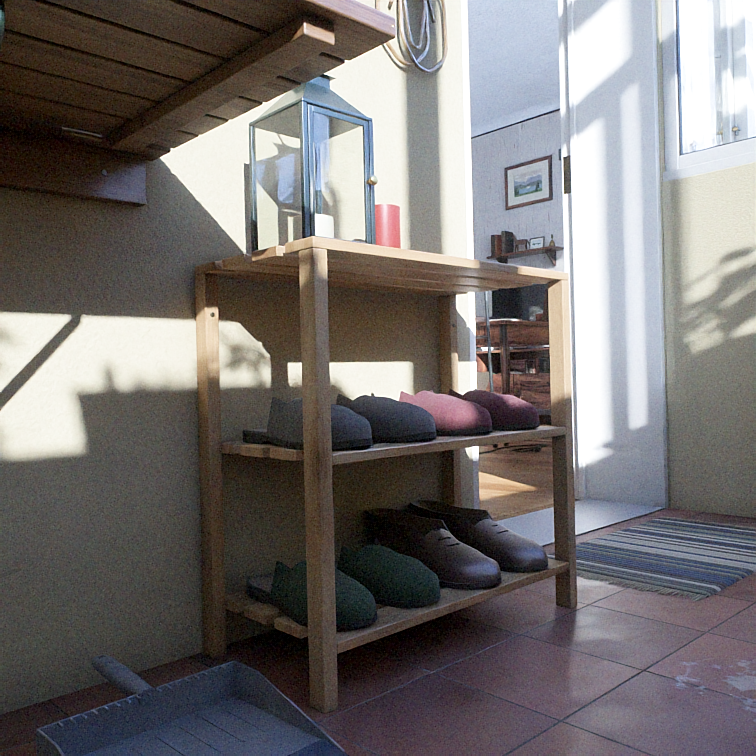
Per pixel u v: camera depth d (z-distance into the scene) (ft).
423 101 4.730
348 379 4.248
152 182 3.439
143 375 3.391
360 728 2.755
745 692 2.979
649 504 7.041
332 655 2.907
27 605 3.026
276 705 2.837
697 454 6.794
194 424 3.565
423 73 4.734
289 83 2.569
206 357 3.490
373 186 3.491
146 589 3.382
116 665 2.930
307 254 2.906
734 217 6.518
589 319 7.476
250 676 2.956
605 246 7.332
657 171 6.950
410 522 4.220
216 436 3.516
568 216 7.634
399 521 4.286
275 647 3.609
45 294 3.098
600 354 7.393
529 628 3.788
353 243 3.024
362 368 4.325
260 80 2.392
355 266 3.403
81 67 2.400
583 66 7.477
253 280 3.814
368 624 3.075
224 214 3.702
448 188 4.882
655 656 3.377
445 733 2.700
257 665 3.388
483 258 21.177
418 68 4.630
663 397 6.950
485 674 3.222
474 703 2.941
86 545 3.197
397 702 2.967
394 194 4.533
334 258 3.160
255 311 3.818
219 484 3.522
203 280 3.497
